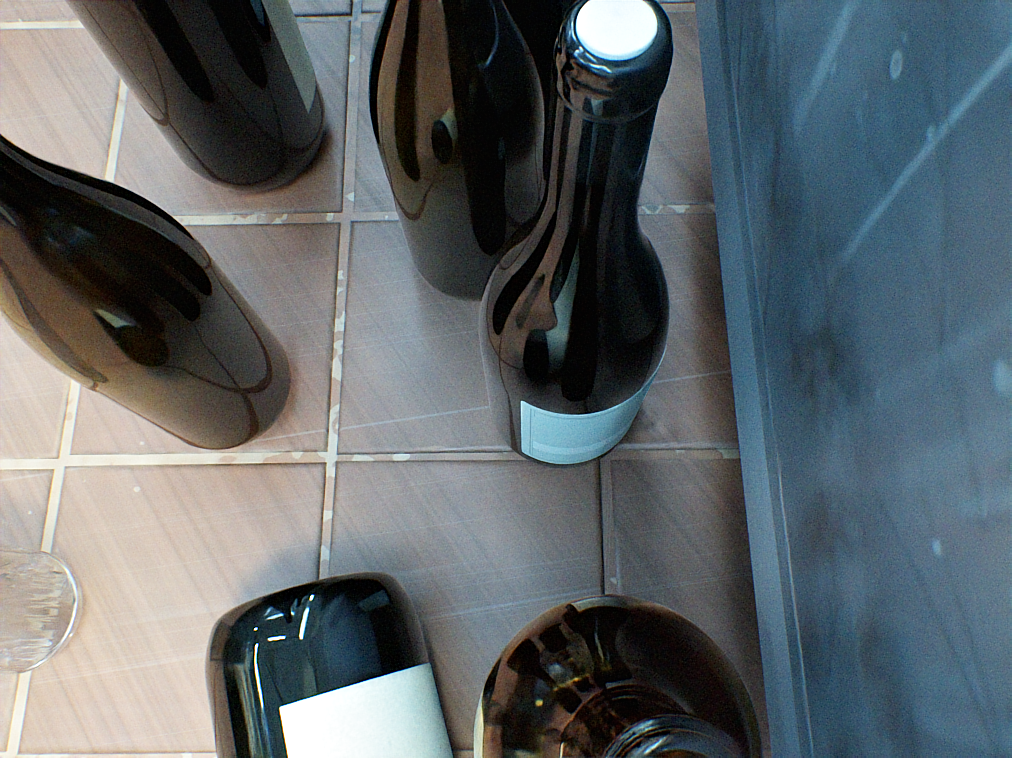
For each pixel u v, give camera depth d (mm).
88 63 547
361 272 493
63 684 424
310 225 504
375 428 461
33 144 529
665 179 506
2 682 425
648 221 497
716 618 424
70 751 414
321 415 465
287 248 499
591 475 449
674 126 518
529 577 433
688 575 431
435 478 451
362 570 437
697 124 518
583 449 402
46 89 542
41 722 419
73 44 553
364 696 330
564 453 407
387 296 487
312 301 487
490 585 432
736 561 433
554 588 430
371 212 507
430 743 343
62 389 476
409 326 481
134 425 467
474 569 435
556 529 440
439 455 457
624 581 431
